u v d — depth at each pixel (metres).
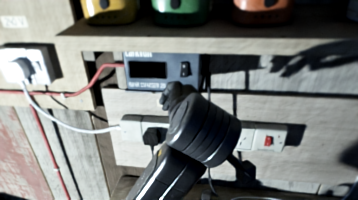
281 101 0.648
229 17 0.482
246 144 0.705
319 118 0.657
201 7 0.433
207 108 0.308
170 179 0.359
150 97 0.707
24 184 1.092
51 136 0.894
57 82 0.730
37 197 1.133
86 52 0.502
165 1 0.434
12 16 0.637
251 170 0.392
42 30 0.645
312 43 0.387
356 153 0.699
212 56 0.632
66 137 0.884
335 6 0.501
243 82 0.658
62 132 0.873
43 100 0.777
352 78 0.606
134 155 0.849
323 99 0.626
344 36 0.382
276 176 0.797
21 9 0.622
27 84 0.752
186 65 0.553
